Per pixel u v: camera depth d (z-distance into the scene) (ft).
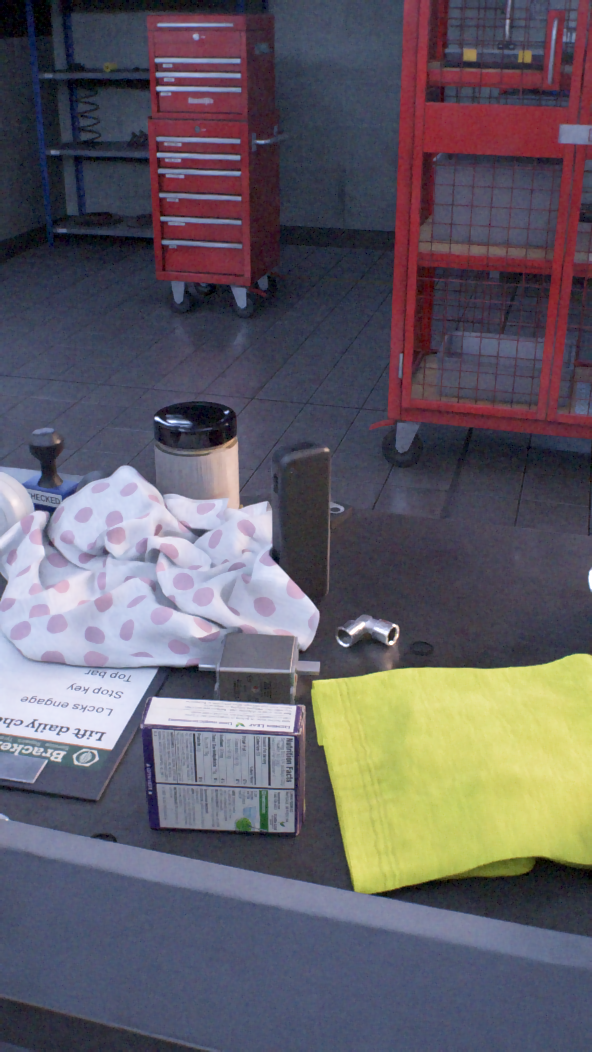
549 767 1.949
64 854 1.391
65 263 18.222
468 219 9.337
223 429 2.846
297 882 1.350
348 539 2.922
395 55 17.672
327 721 2.158
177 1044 1.503
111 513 2.767
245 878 1.355
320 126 18.531
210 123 13.720
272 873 1.798
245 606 2.501
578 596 2.645
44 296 16.155
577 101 8.142
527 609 2.588
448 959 1.278
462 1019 1.320
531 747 1.997
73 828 1.893
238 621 2.414
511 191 8.603
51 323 14.782
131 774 2.029
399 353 9.533
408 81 8.473
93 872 1.378
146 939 1.411
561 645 2.442
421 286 10.731
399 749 2.033
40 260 18.447
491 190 9.173
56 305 15.666
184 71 14.650
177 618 2.342
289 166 18.994
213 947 1.382
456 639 2.465
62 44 19.053
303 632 2.469
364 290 16.501
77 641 2.361
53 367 12.991
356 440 10.844
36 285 16.792
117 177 19.931
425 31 8.204
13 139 18.201
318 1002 1.377
